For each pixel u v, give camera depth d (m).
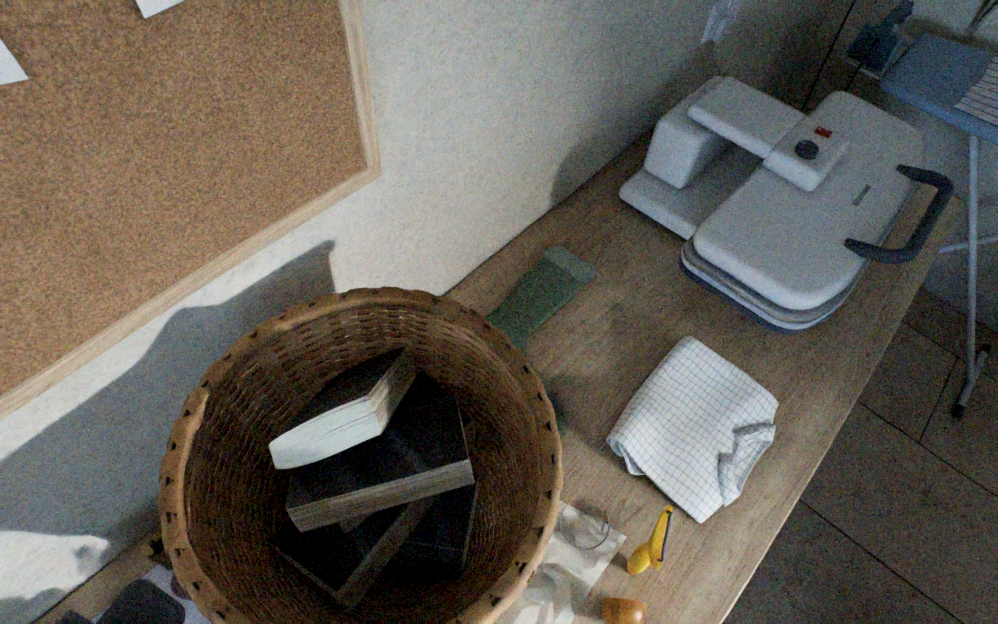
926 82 1.528
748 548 0.807
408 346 0.728
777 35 1.661
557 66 0.875
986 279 2.110
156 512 0.765
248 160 0.543
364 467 0.579
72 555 0.685
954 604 1.614
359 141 0.638
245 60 0.481
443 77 0.699
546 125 0.954
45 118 0.391
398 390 0.638
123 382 0.597
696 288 1.065
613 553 0.791
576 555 0.788
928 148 1.991
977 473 1.846
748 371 0.971
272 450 0.564
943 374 2.057
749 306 0.911
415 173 0.765
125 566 0.742
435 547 0.672
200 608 0.472
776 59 1.805
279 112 0.538
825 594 1.610
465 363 0.711
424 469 0.564
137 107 0.435
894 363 2.071
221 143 0.511
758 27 1.487
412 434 0.606
